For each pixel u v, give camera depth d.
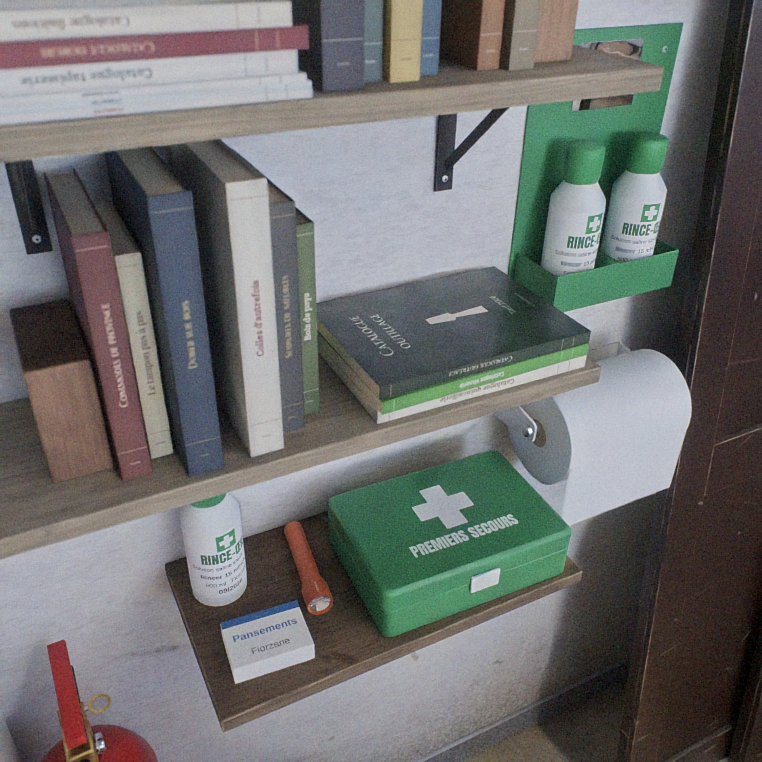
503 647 1.547
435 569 0.913
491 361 0.814
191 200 0.579
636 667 1.415
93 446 0.696
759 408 1.259
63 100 0.499
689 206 1.149
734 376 1.194
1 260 0.737
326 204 0.868
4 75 0.479
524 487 1.042
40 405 0.653
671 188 1.112
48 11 0.478
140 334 0.661
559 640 1.642
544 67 0.697
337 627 0.936
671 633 1.387
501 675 1.601
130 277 0.632
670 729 1.557
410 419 0.794
